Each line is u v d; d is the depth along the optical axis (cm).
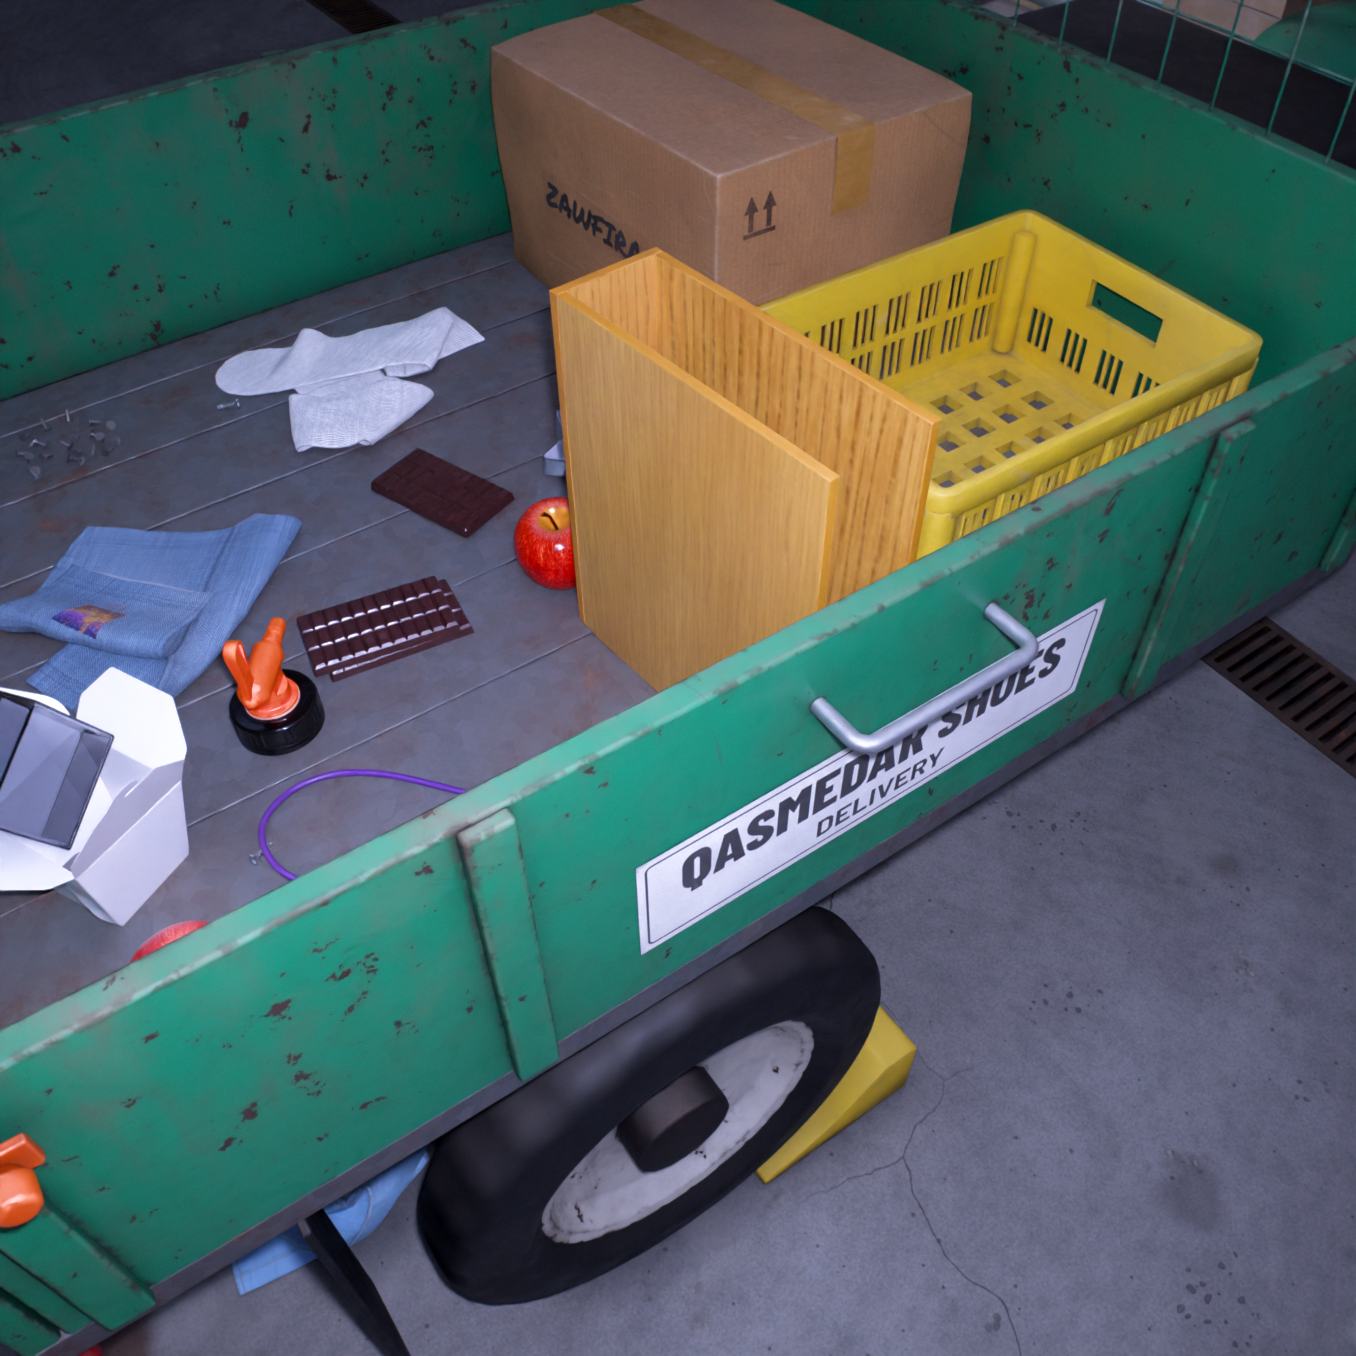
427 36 131.8
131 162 122.0
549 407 127.9
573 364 85.2
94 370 133.2
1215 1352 116.8
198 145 124.9
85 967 83.6
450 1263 96.9
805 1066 116.7
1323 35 145.6
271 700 94.2
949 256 119.3
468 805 59.8
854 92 120.3
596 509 93.4
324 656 101.3
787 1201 127.4
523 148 133.4
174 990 53.9
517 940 66.3
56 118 115.5
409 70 133.0
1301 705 174.4
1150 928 149.6
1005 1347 117.5
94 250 125.3
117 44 348.8
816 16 141.8
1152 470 78.5
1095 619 87.8
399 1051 68.6
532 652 103.6
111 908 83.5
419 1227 125.5
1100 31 142.2
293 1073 63.7
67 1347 68.1
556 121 125.0
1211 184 108.8
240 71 122.8
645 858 71.2
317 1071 64.9
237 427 125.8
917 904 152.0
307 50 126.1
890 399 74.3
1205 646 106.4
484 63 137.6
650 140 113.2
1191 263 114.3
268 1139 66.3
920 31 129.6
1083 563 81.0
